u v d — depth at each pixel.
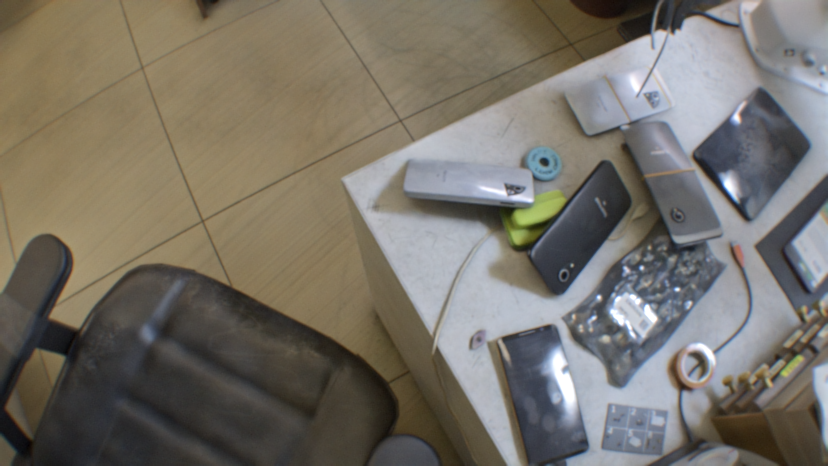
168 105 1.547
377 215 0.646
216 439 0.802
